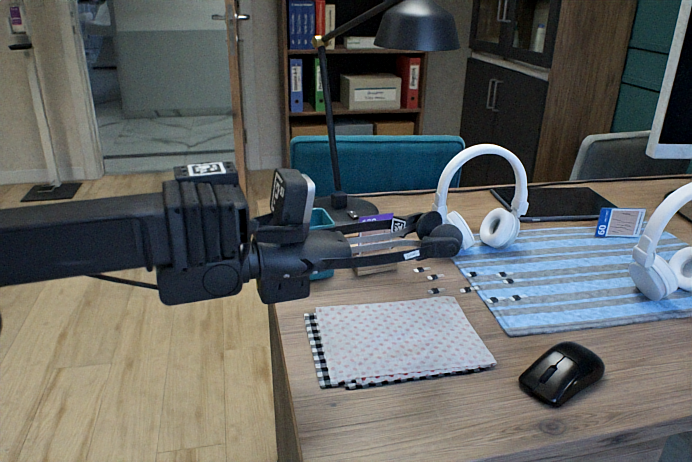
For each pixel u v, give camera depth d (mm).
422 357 660
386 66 3516
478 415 582
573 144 2351
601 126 2343
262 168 3649
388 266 874
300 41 3069
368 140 1309
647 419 576
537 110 2268
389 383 625
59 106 3195
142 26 4650
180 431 1506
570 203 1142
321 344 690
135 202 399
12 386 1648
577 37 2136
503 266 889
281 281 545
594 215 1085
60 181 3289
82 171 3387
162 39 4732
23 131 3208
